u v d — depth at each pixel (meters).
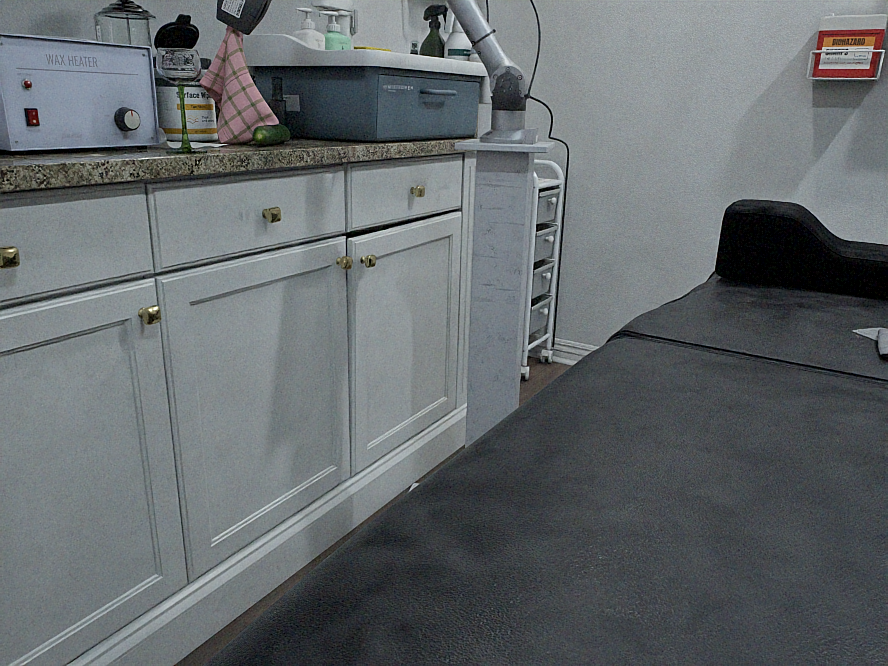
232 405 1.336
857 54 2.013
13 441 0.989
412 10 2.359
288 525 1.523
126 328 1.107
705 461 0.679
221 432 1.325
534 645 0.443
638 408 0.802
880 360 0.992
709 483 0.640
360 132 1.554
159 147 1.261
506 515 0.590
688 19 2.327
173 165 1.090
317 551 1.613
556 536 0.558
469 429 1.499
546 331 2.906
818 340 1.062
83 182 0.972
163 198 1.111
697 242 2.496
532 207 2.493
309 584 0.522
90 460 1.098
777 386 0.875
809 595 0.494
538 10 2.582
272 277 1.352
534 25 2.604
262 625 0.480
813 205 2.275
